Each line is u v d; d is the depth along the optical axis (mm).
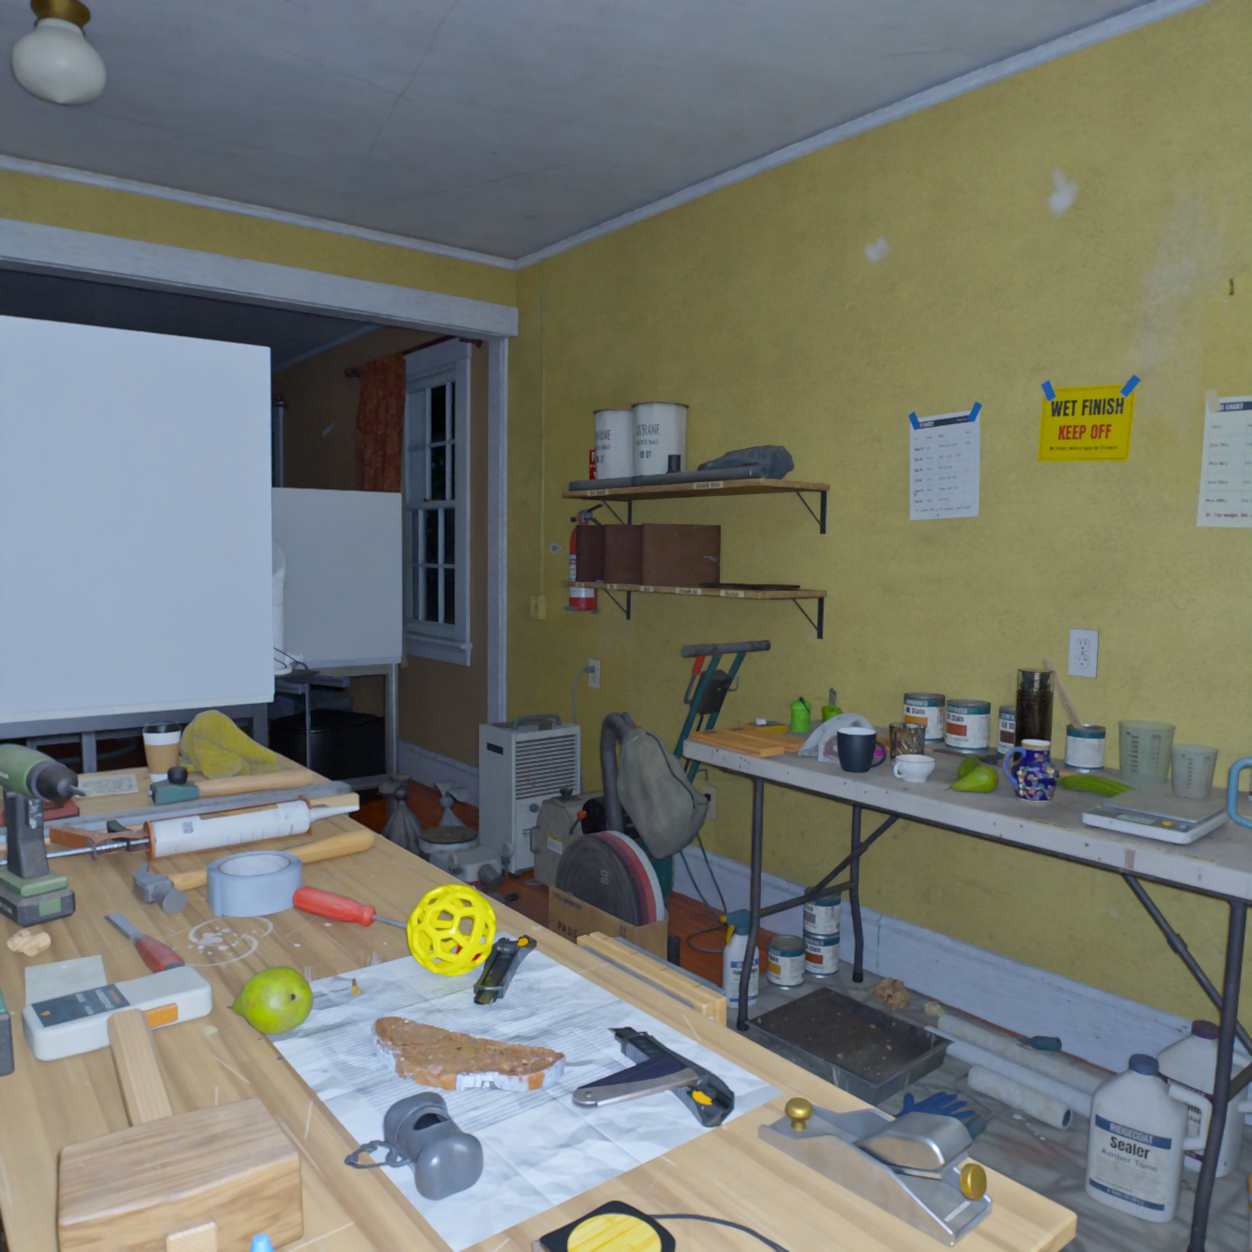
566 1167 667
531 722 3799
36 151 3016
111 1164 564
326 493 4042
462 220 3722
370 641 4211
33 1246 571
